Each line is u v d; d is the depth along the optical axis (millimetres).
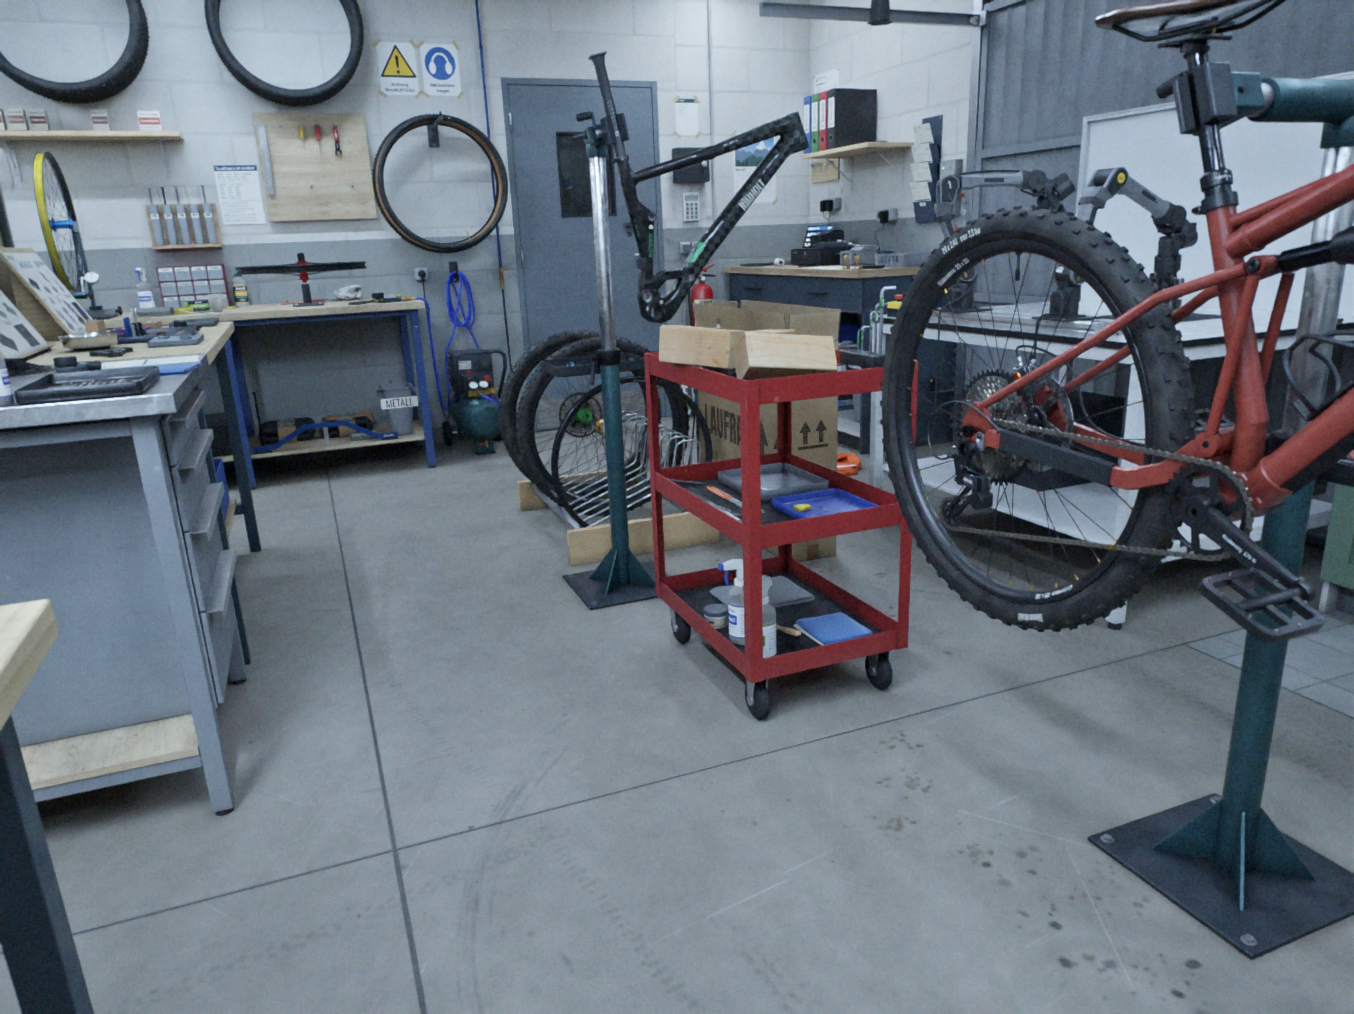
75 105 4532
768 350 2012
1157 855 1704
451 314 5378
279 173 4899
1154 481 1301
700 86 5664
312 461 5261
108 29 4504
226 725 2335
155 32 4577
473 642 2766
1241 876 1578
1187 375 1294
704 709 2318
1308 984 1418
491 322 5551
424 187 5221
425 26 5018
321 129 4921
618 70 5457
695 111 5690
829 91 5203
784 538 2102
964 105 4637
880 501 2330
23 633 722
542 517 4003
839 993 1437
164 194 4730
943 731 2172
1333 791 1887
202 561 2069
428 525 3954
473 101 5203
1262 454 1205
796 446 3196
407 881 1731
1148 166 3477
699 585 2768
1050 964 1476
